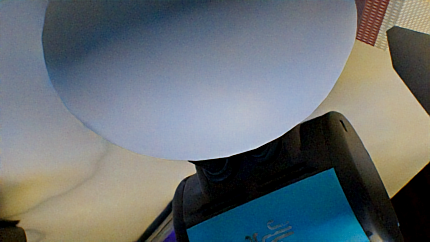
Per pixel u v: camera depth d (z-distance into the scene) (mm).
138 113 114
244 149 131
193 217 210
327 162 192
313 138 201
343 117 218
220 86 111
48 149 235
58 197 281
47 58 123
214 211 210
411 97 284
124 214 328
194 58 107
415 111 302
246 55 109
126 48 108
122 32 108
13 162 237
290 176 197
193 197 215
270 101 116
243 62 110
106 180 278
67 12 115
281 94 117
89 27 111
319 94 126
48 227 315
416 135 336
